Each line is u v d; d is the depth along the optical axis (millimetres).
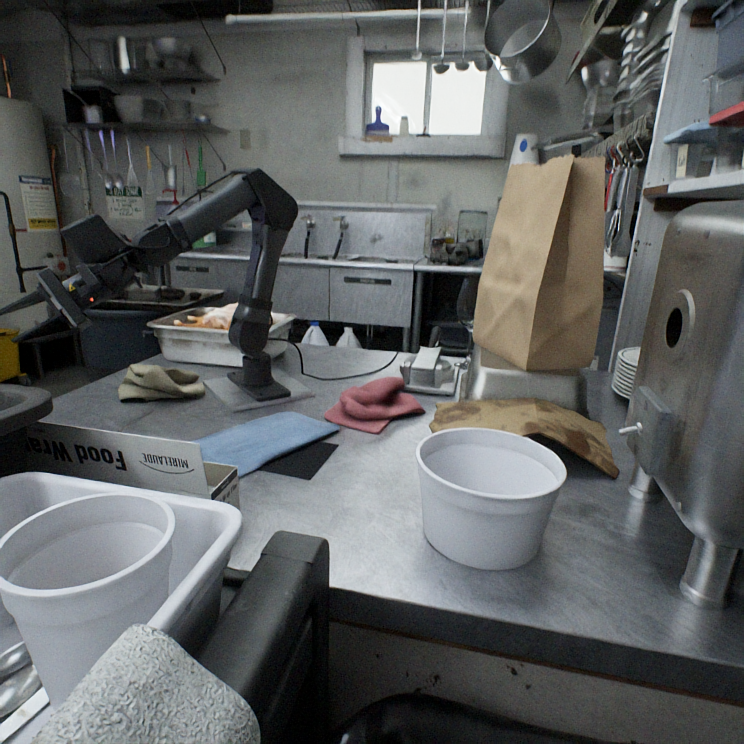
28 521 368
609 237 1456
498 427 826
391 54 2910
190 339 1219
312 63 2957
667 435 555
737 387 443
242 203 930
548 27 2206
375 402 952
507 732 489
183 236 879
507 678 590
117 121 3183
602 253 918
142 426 893
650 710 558
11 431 473
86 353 2303
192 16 2991
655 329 624
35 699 383
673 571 568
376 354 1396
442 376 1143
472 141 2843
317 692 501
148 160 3025
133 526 412
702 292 504
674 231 595
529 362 946
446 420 909
